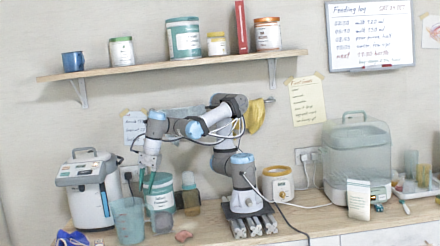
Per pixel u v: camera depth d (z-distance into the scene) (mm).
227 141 1706
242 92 1875
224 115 1582
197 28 1686
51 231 1941
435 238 1562
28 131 1841
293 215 1678
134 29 1789
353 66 1875
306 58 1864
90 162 1605
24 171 1876
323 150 1741
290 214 1691
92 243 1572
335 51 1856
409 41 1869
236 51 1838
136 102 1851
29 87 1804
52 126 1845
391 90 1919
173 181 1933
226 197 1965
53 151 1867
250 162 1614
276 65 1861
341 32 1841
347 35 1845
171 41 1675
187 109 1805
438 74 1919
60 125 1847
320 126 1929
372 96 1918
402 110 1941
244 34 1666
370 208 1666
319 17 1832
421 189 1774
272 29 1694
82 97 1824
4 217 1901
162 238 1574
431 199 1683
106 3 1759
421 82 1921
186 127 1494
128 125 1867
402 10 1839
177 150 1906
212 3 1790
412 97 1932
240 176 1616
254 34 1828
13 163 1865
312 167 1965
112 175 1672
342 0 1824
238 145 1730
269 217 1579
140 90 1842
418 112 1949
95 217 1653
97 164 1592
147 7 1775
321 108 1911
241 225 1530
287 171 1794
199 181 1941
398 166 1994
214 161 1737
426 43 1883
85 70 1770
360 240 1538
